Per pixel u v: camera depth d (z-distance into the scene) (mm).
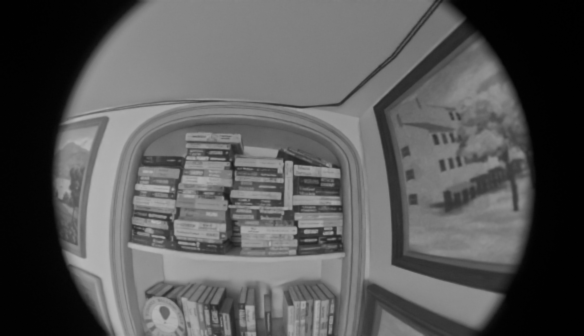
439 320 212
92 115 421
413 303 332
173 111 522
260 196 589
